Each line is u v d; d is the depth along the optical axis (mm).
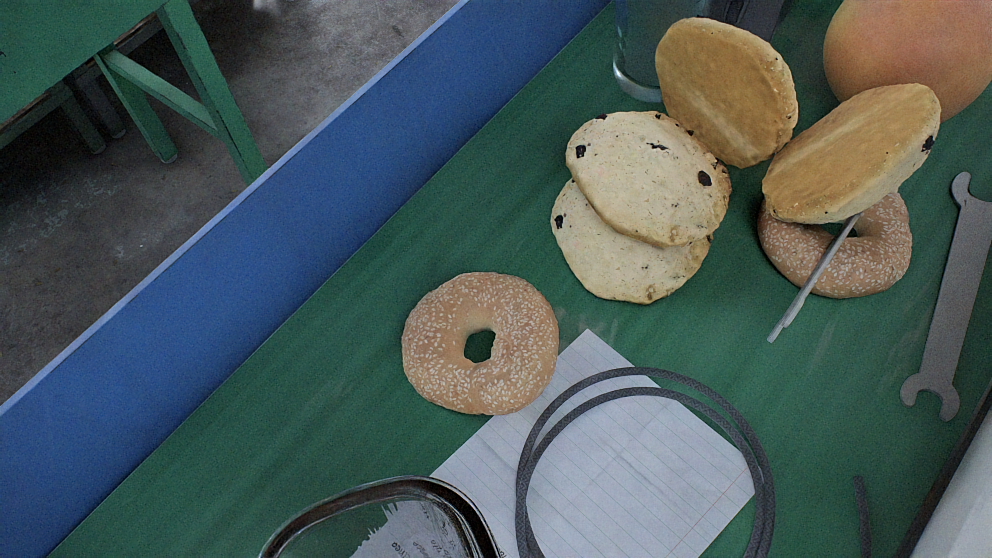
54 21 1139
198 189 1912
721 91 496
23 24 1108
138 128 2035
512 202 544
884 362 462
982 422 430
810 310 483
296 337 504
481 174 559
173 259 417
